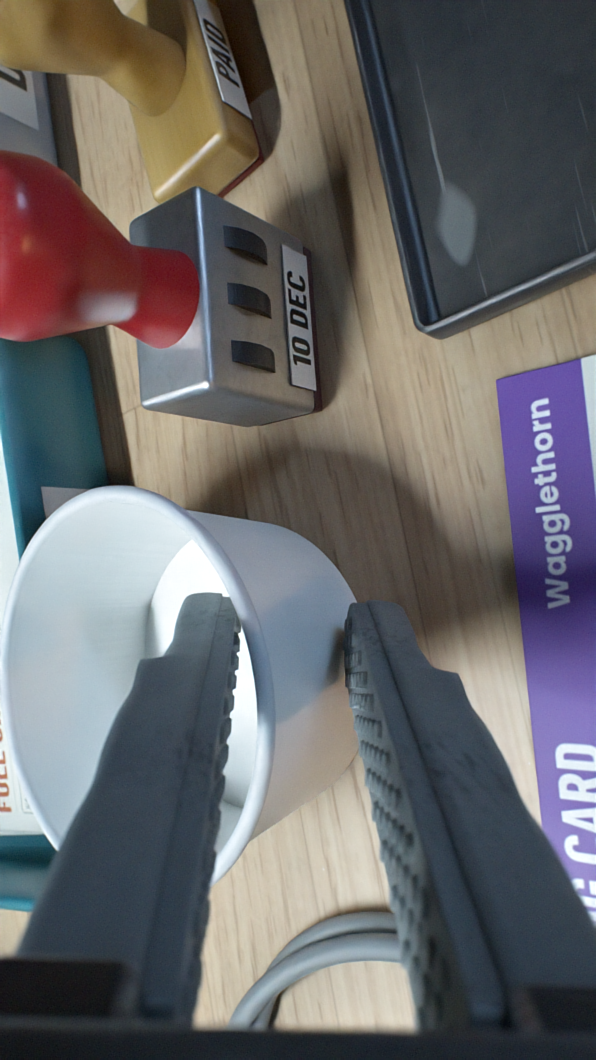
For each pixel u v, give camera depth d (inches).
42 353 8.44
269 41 7.23
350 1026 6.77
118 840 2.85
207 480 7.83
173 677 4.27
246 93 7.43
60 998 2.06
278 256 6.44
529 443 5.59
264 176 7.29
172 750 3.49
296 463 7.09
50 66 6.20
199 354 5.68
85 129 9.06
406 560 6.36
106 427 8.88
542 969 2.36
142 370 6.09
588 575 5.33
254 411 6.47
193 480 7.96
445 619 6.13
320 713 5.77
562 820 5.47
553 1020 2.14
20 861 9.48
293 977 6.65
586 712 5.35
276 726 5.24
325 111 6.83
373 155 6.51
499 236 5.68
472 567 5.98
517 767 5.77
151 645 8.07
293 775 5.63
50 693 7.31
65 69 6.34
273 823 6.02
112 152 8.75
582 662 5.37
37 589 7.00
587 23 5.26
